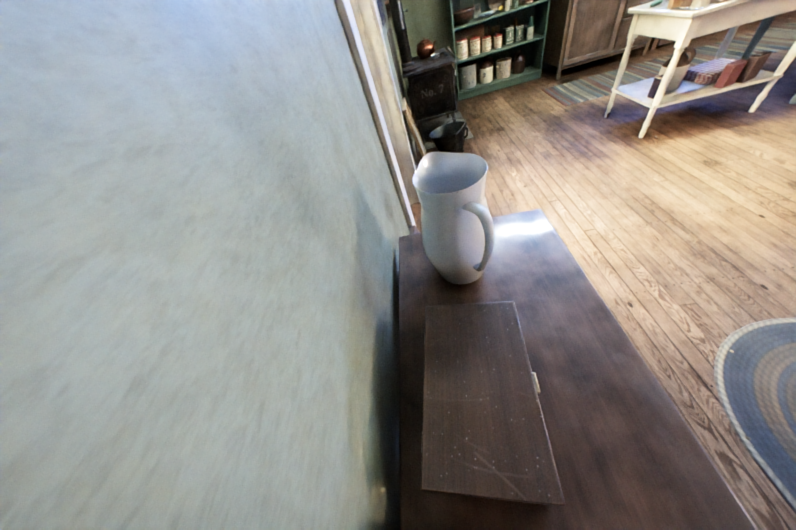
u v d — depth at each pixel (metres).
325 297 0.274
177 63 0.153
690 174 1.577
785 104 1.807
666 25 1.593
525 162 2.108
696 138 1.792
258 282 0.184
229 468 0.138
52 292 0.089
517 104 2.959
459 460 0.265
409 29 3.239
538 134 2.369
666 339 1.015
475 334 0.352
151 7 0.144
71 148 0.100
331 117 0.398
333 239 0.321
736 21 1.464
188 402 0.124
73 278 0.094
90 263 0.099
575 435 0.322
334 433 0.242
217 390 0.139
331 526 0.212
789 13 2.838
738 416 0.819
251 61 0.225
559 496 0.231
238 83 0.203
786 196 1.315
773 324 0.960
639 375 0.347
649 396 0.330
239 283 0.167
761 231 1.221
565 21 2.779
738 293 1.064
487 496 0.242
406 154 1.782
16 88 0.089
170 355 0.120
